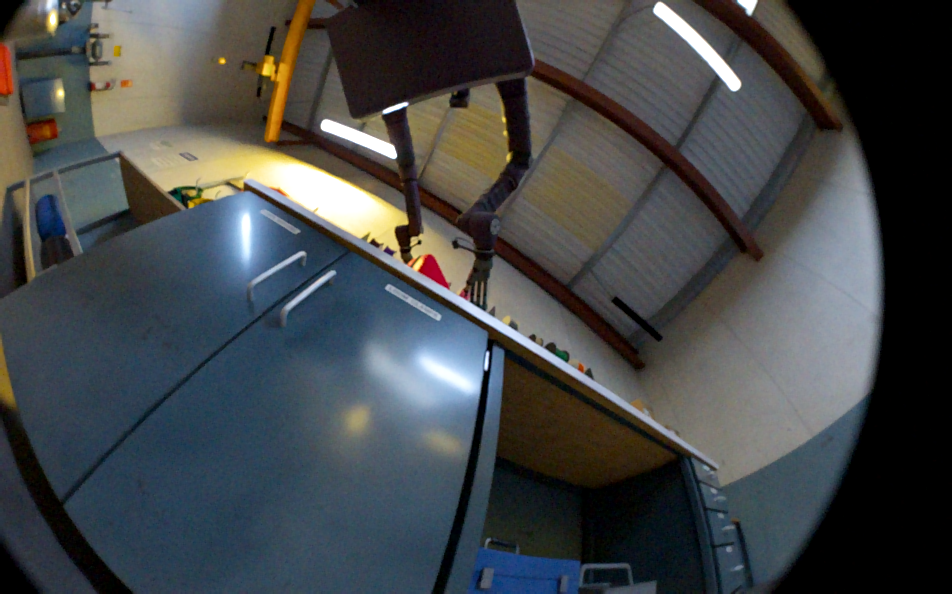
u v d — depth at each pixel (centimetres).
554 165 262.1
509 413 74.7
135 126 197.3
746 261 126.6
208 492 15.6
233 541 13.1
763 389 70.1
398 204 305.9
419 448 30.3
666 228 205.7
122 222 98.2
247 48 277.5
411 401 35.9
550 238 306.1
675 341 211.0
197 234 41.3
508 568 29.0
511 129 61.7
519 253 324.0
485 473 31.8
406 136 80.5
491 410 42.4
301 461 23.2
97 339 17.9
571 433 69.7
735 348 118.7
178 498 13.3
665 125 155.4
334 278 47.1
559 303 292.4
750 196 110.1
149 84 175.3
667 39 98.0
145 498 11.1
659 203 199.7
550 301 281.7
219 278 36.7
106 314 20.7
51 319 13.7
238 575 10.5
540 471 93.0
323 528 18.1
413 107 320.4
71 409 10.8
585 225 271.1
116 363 18.2
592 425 63.9
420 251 228.8
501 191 70.2
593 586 34.5
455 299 60.1
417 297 56.7
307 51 349.8
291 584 12.0
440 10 29.2
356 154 391.7
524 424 75.4
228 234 45.6
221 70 269.7
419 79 39.4
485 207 68.1
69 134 103.5
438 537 20.9
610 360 238.7
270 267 44.4
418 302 55.4
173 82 209.0
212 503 14.9
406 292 56.4
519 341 58.0
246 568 11.5
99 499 7.5
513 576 27.5
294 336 35.9
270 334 34.2
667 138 161.0
